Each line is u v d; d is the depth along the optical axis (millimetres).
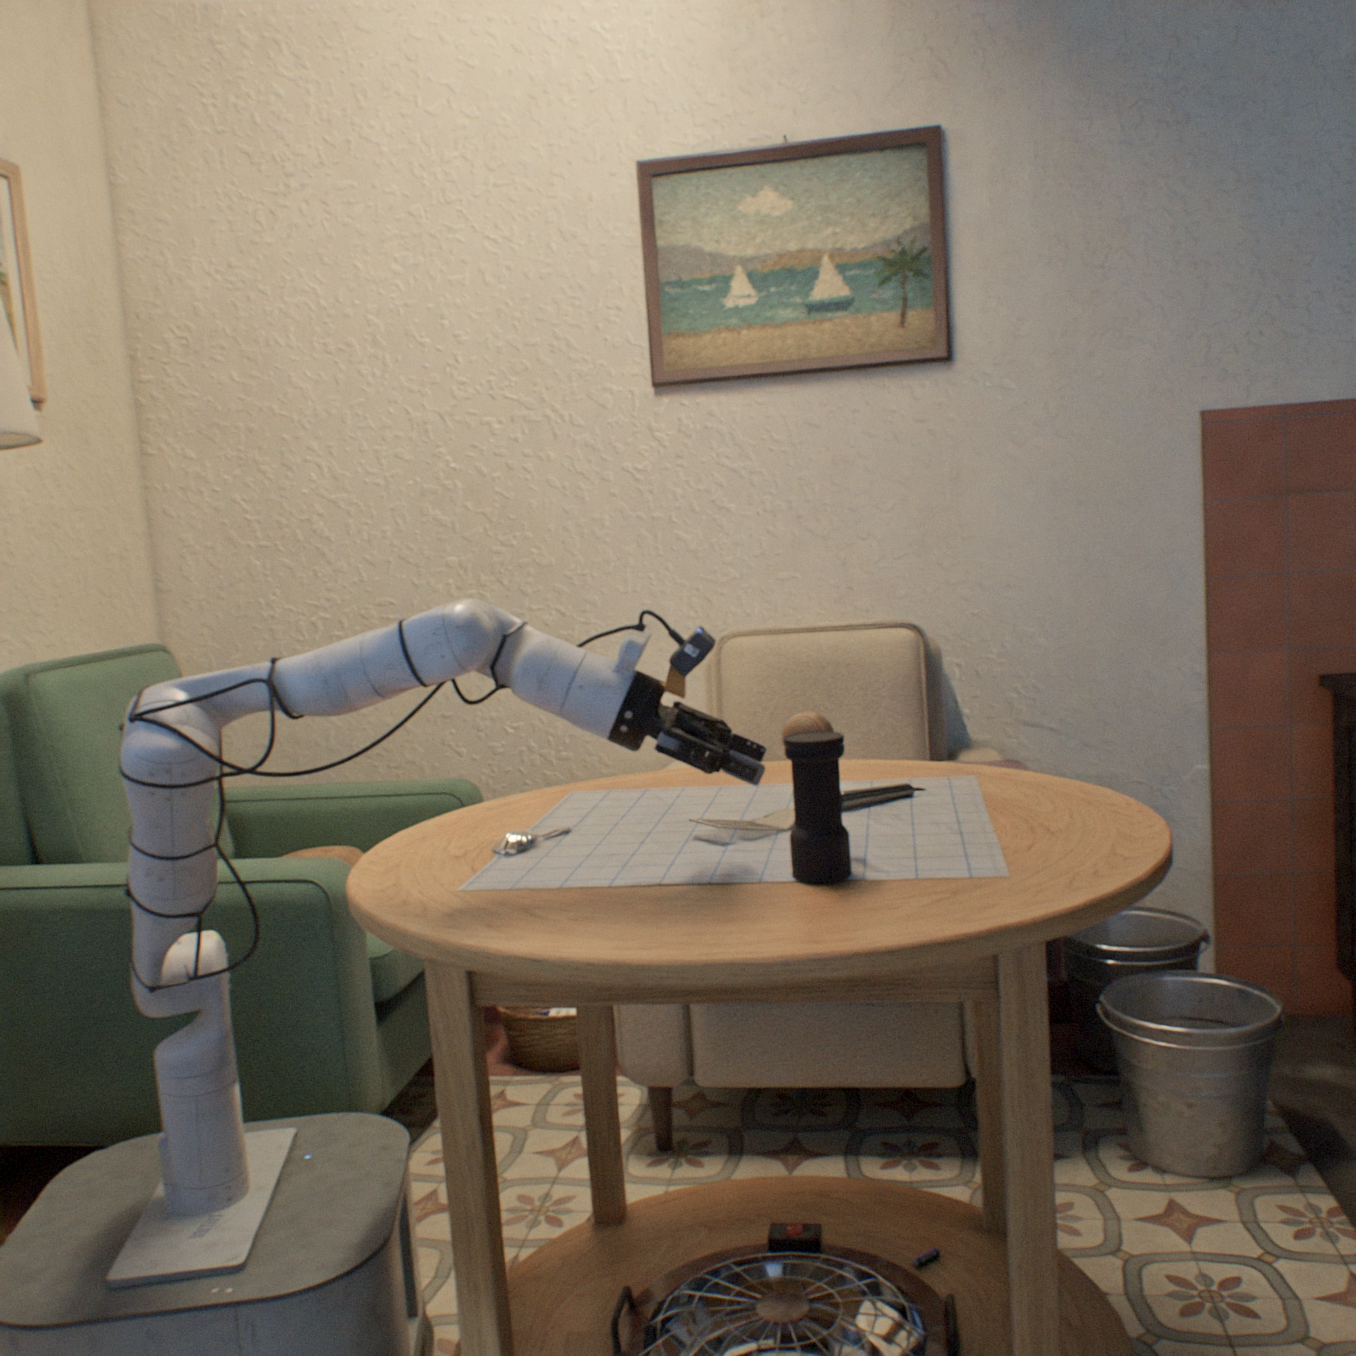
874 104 2676
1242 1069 2091
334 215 2879
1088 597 2727
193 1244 1533
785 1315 1559
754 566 2827
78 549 2775
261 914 2089
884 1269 1697
